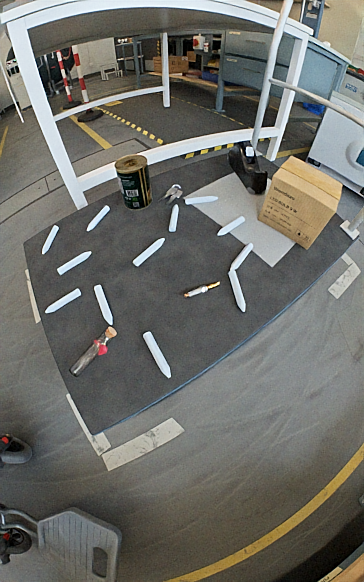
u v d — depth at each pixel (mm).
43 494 353
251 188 534
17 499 324
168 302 412
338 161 811
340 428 442
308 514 322
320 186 373
